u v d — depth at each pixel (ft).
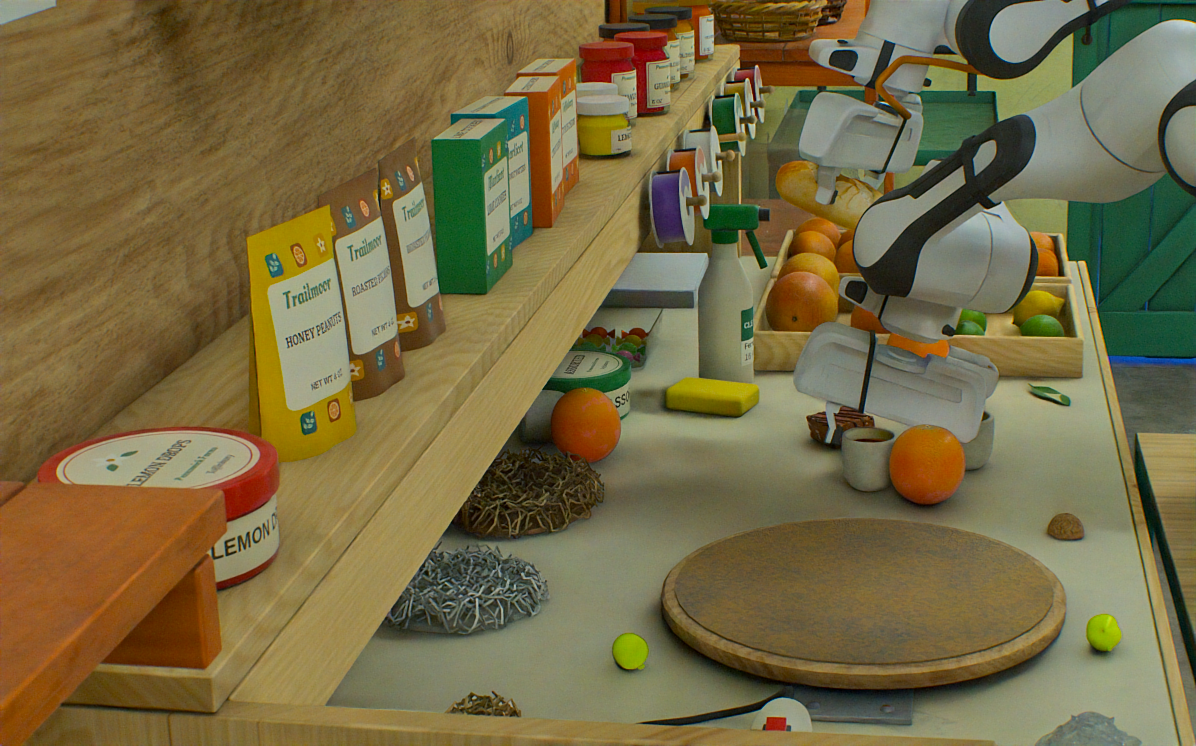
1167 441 8.712
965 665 5.418
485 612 5.952
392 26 6.459
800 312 8.621
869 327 8.394
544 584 6.200
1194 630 6.789
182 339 4.769
